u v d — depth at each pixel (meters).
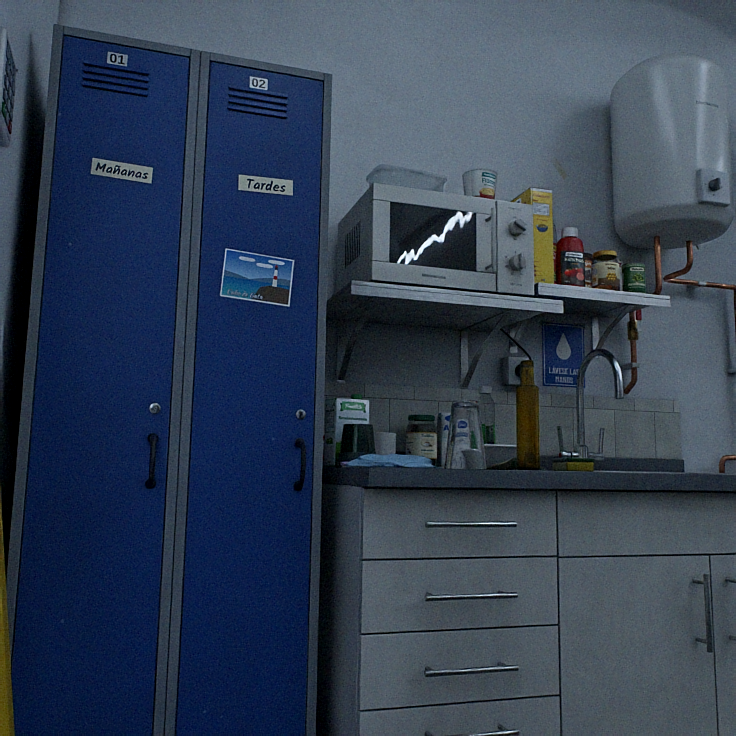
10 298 1.526
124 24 2.063
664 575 1.693
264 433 1.574
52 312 1.479
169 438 1.515
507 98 2.409
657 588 1.683
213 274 1.586
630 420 2.377
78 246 1.511
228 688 1.484
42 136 1.844
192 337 1.555
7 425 1.590
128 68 1.590
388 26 2.313
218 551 1.513
